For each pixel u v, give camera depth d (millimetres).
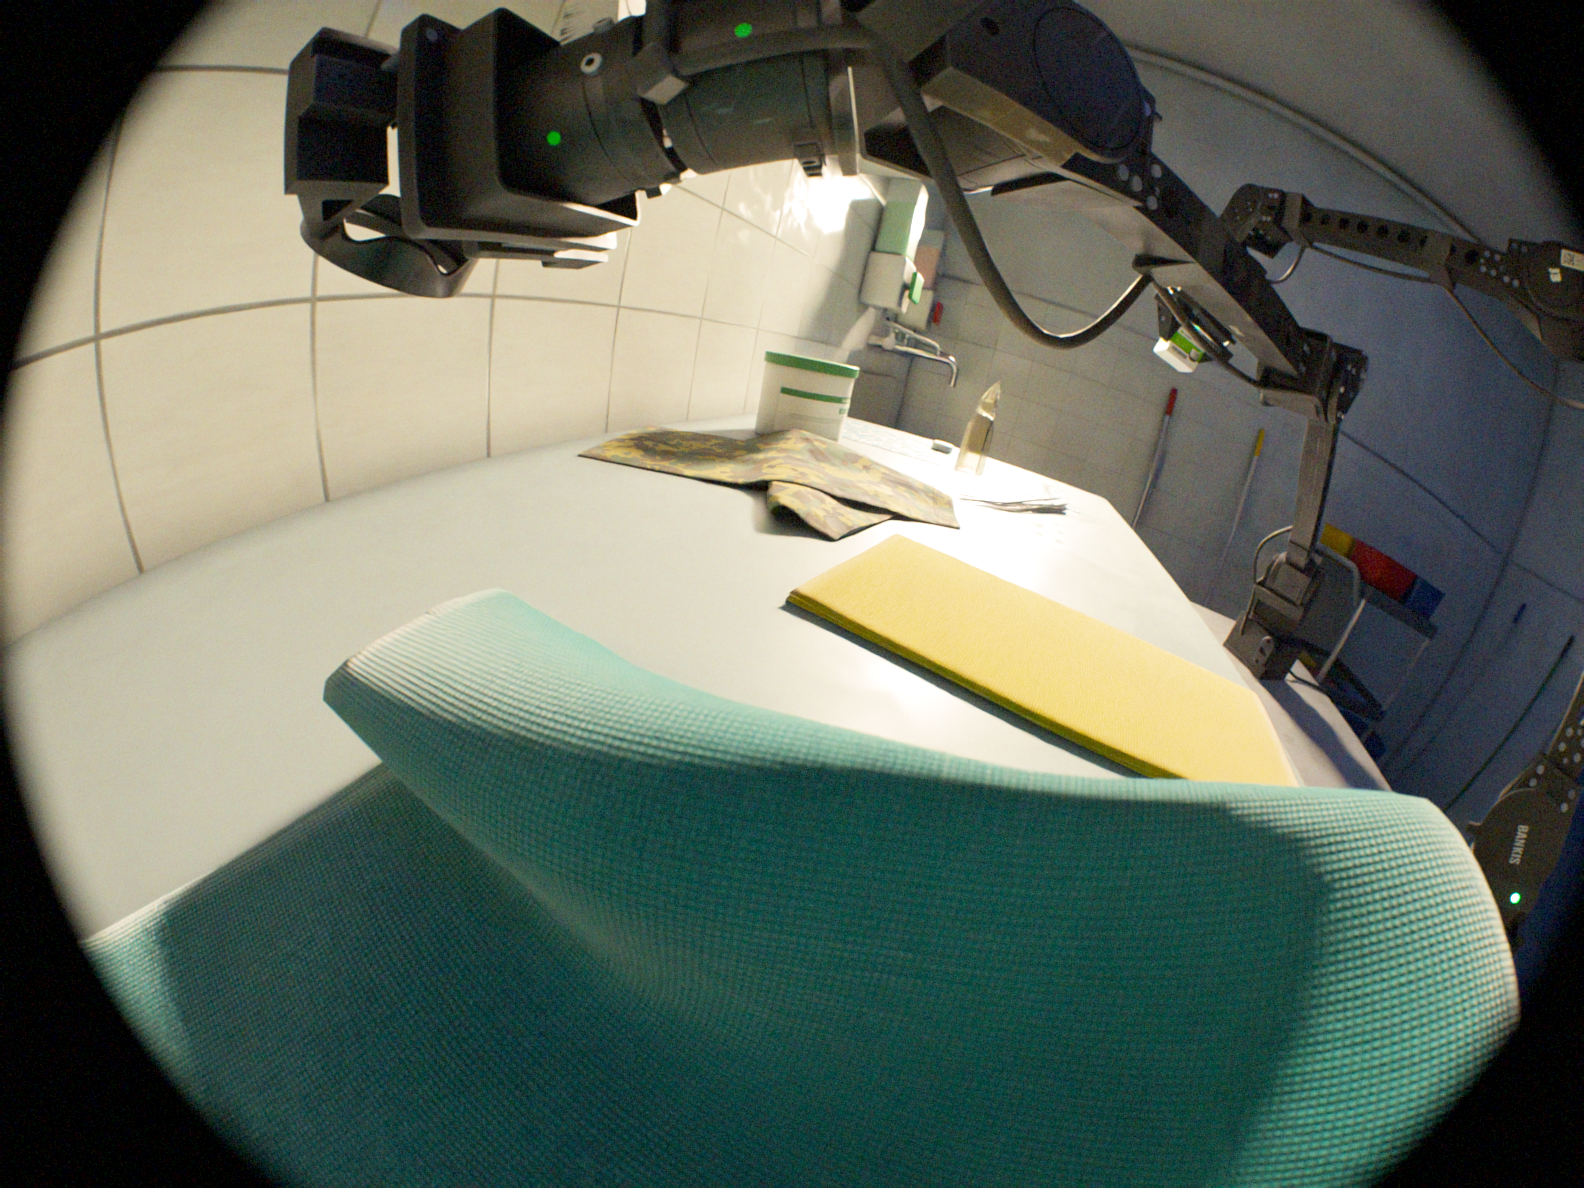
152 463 83
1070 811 61
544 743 65
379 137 59
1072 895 56
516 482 305
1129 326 1346
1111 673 227
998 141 102
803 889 59
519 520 254
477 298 272
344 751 92
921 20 60
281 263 123
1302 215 259
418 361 249
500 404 336
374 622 143
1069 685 209
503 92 69
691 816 60
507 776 61
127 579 75
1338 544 1040
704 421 619
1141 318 1317
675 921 56
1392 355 862
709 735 69
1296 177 808
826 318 882
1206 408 1322
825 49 70
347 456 221
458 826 61
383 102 50
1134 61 886
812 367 529
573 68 67
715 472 397
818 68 71
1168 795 60
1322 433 313
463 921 64
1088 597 328
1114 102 81
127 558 74
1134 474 1518
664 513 306
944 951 58
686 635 194
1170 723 191
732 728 71
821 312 851
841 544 319
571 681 79
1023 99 77
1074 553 423
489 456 345
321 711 99
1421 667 1074
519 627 101
